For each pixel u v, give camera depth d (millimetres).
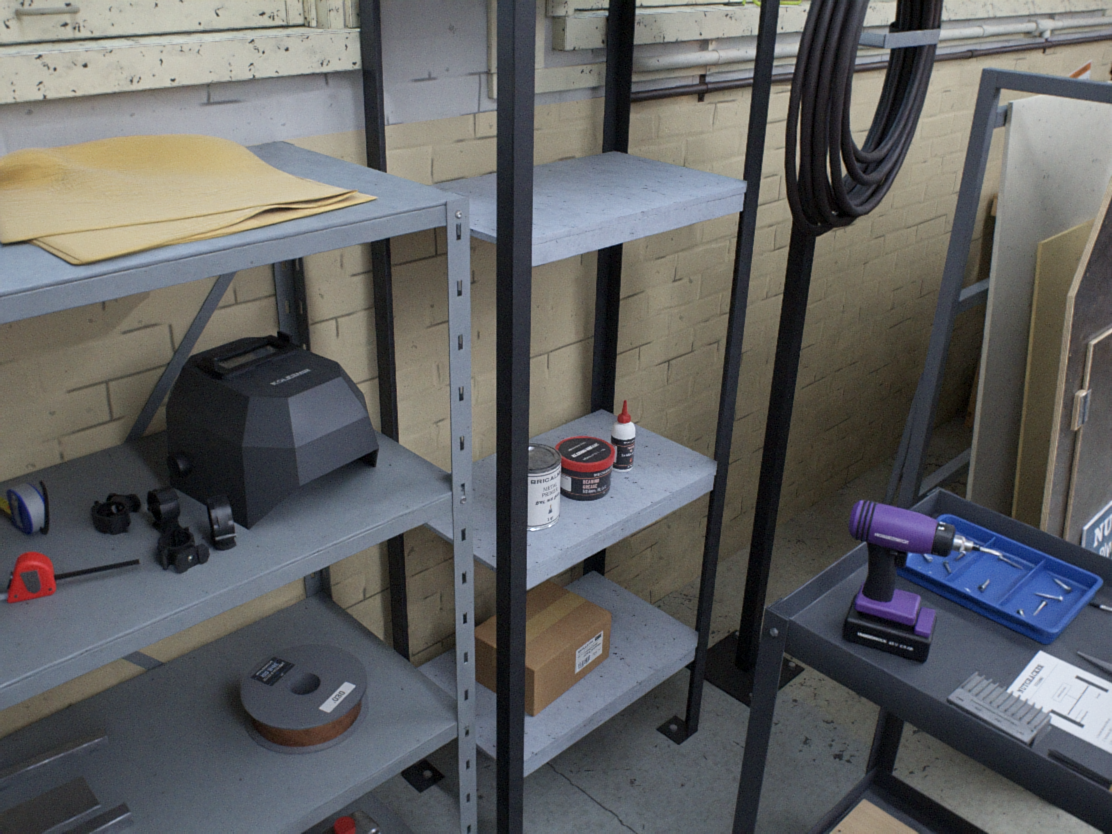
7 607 1180
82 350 1470
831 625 1493
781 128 2512
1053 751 1268
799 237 2088
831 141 1734
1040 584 1591
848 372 3209
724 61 2195
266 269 1639
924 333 3521
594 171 1880
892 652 1433
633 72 2057
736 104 2354
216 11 1494
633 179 1829
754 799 1583
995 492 2505
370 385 1870
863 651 1441
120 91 1353
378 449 1419
